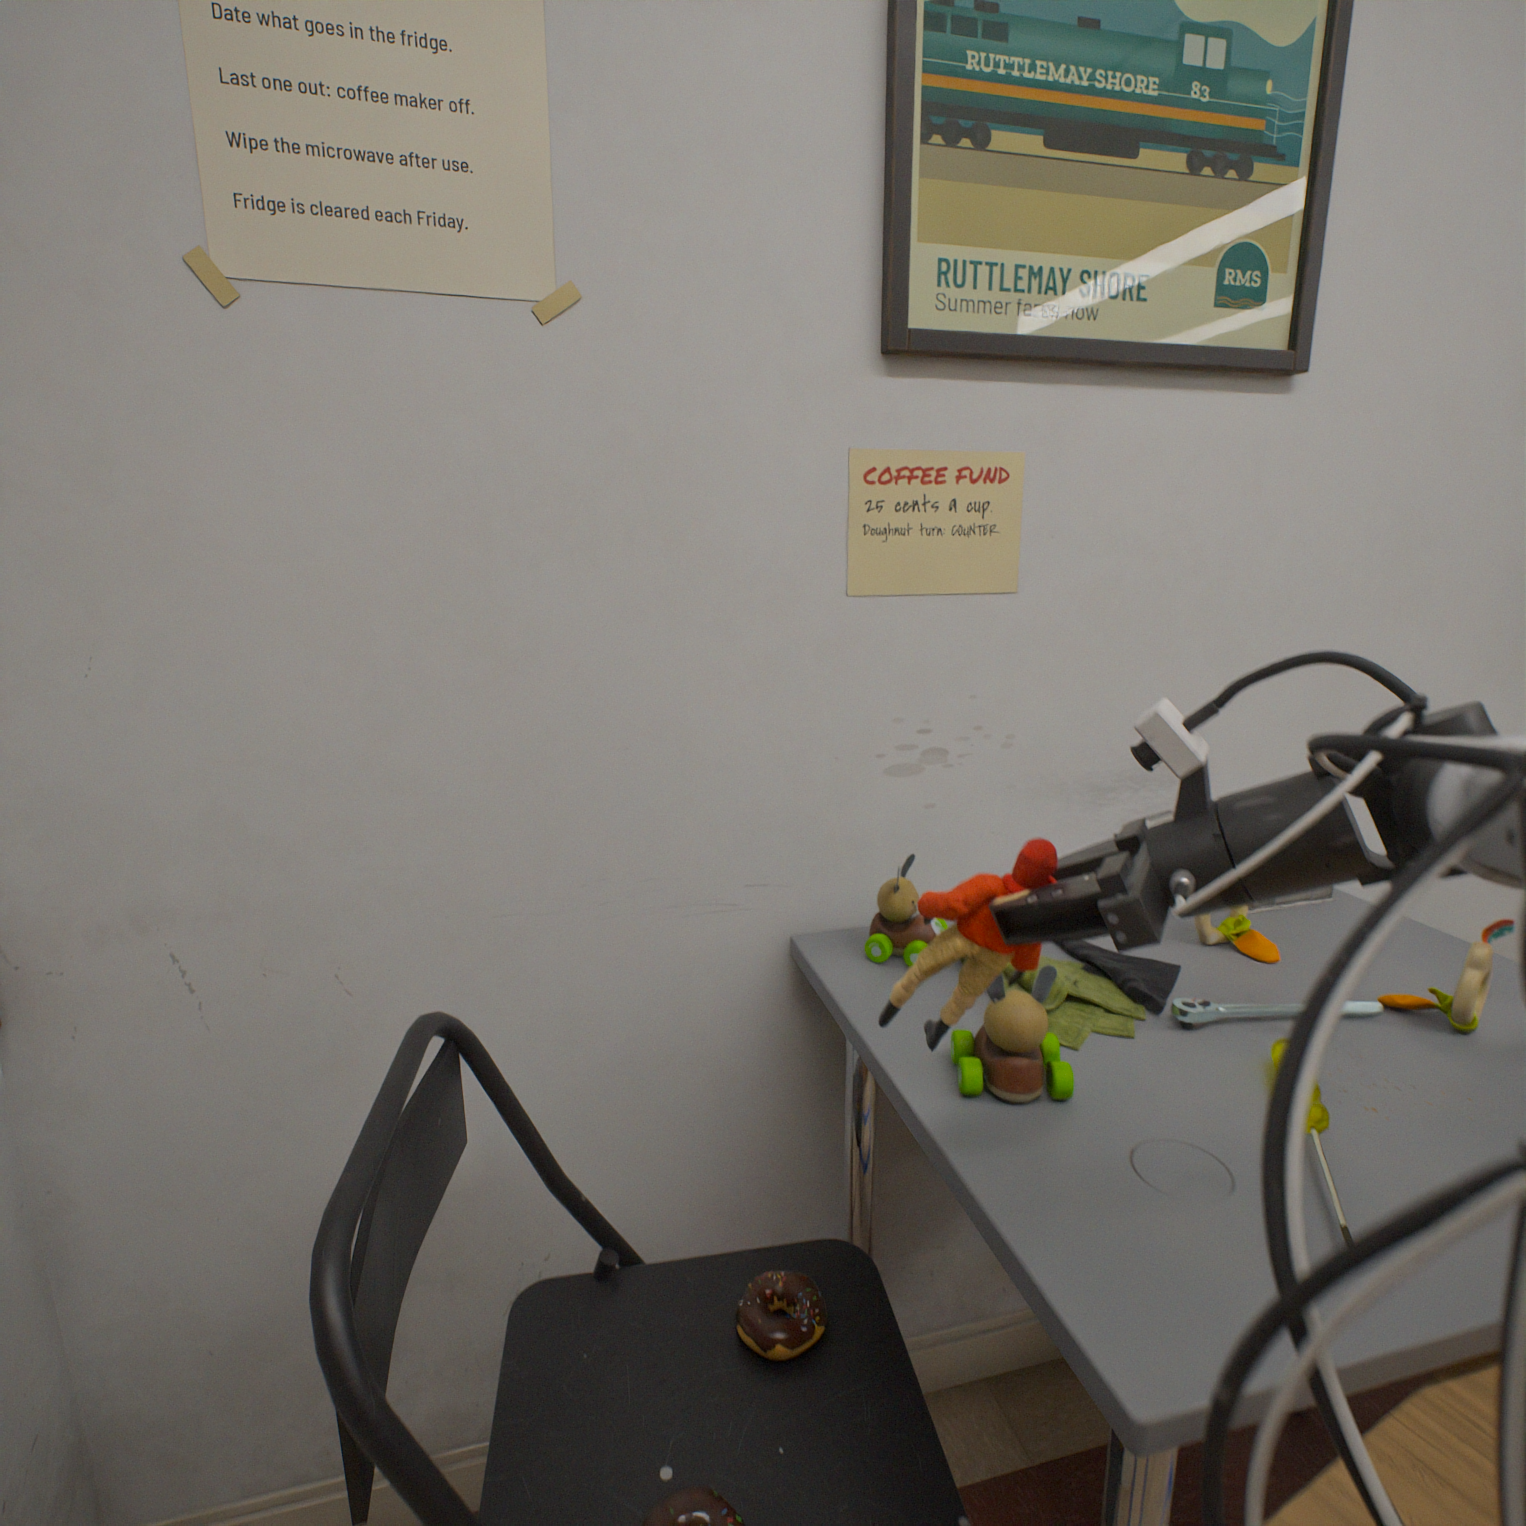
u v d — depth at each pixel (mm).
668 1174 1102
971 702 1067
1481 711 394
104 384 781
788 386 931
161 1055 916
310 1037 952
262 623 853
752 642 981
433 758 921
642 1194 1099
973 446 997
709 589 956
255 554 839
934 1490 703
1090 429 1029
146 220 763
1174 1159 661
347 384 828
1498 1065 778
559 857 979
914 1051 809
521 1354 827
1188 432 1062
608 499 910
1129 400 1034
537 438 880
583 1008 1025
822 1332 831
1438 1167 650
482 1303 1075
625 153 845
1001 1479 1155
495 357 855
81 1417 978
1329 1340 231
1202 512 1091
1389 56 1023
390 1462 496
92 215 753
